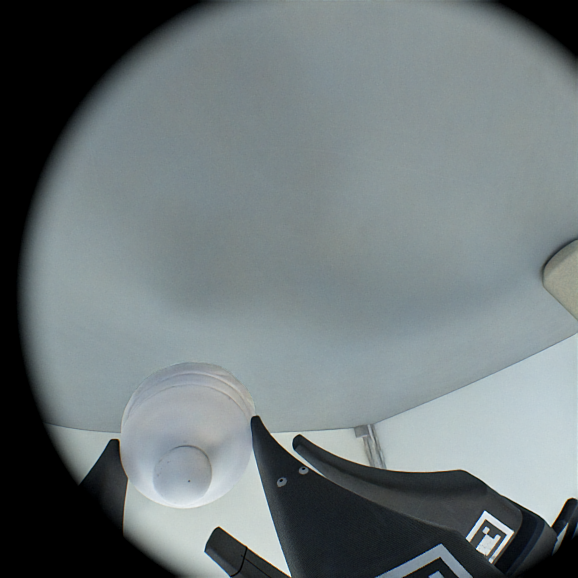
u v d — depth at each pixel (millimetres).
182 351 225
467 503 97
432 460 665
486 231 196
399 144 127
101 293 151
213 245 147
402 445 722
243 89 93
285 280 185
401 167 137
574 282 230
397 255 194
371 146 125
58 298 144
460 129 127
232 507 424
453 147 134
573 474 485
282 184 129
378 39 90
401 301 248
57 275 131
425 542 51
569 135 142
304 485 69
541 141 142
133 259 139
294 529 57
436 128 124
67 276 134
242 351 250
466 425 644
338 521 57
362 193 145
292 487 68
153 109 89
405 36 91
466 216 178
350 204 148
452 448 646
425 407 718
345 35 87
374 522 57
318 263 180
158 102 88
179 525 351
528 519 103
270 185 128
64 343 177
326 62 93
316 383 372
